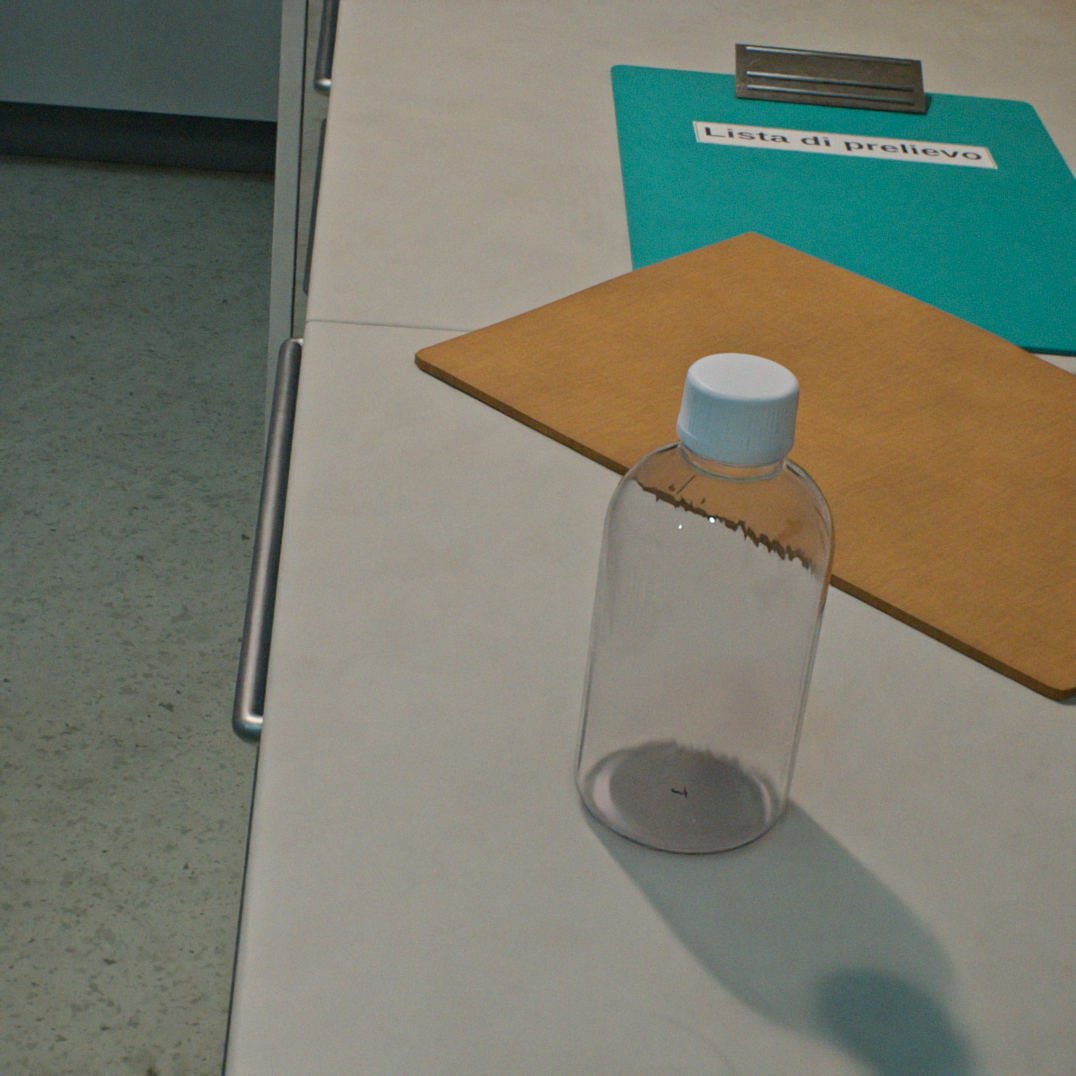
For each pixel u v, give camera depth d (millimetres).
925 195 1092
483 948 589
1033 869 641
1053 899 630
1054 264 1030
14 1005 1858
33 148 3460
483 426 845
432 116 1131
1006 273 1016
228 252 3223
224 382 2869
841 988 589
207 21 3286
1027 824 659
